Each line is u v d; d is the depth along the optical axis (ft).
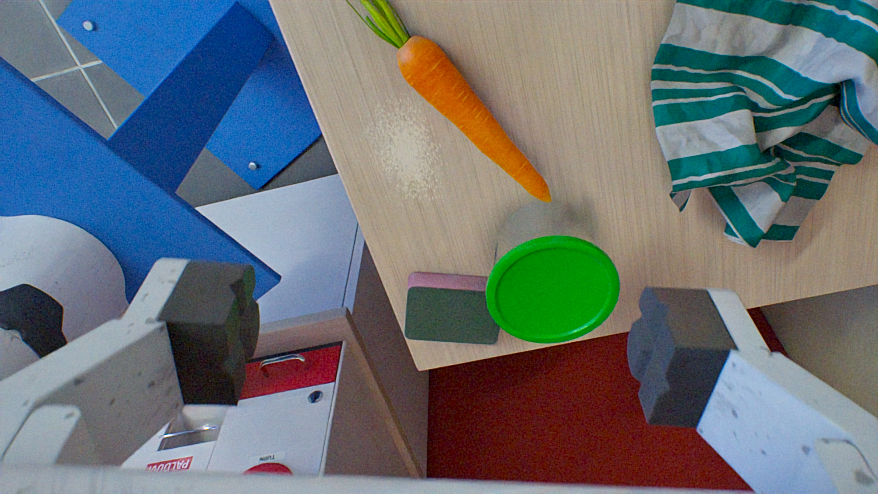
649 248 2.130
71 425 0.255
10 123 2.038
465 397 4.730
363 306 3.663
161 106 3.097
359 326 3.513
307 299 3.635
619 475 3.936
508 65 1.780
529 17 1.708
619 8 1.697
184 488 0.211
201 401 0.345
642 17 1.710
